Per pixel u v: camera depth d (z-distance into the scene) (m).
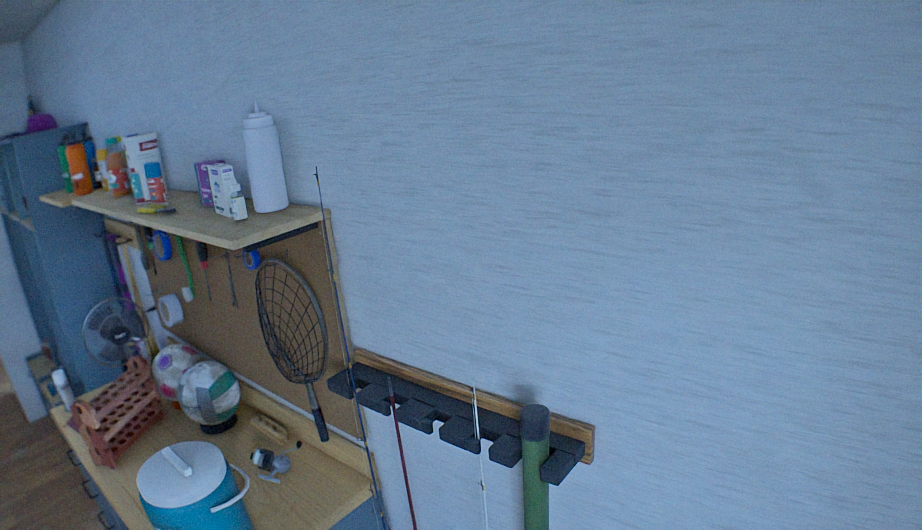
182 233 1.173
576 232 0.858
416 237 1.080
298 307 1.387
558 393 0.974
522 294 0.960
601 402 0.920
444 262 1.053
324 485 1.419
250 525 1.180
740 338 0.735
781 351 0.700
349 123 1.104
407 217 1.079
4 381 3.712
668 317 0.799
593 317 0.883
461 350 1.096
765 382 0.726
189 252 1.730
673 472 0.866
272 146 1.199
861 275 0.605
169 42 1.506
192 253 1.716
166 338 2.186
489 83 0.874
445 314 1.093
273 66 1.210
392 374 1.222
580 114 0.794
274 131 1.200
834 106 0.574
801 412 0.700
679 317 0.787
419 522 1.405
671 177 0.736
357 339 1.307
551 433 0.969
